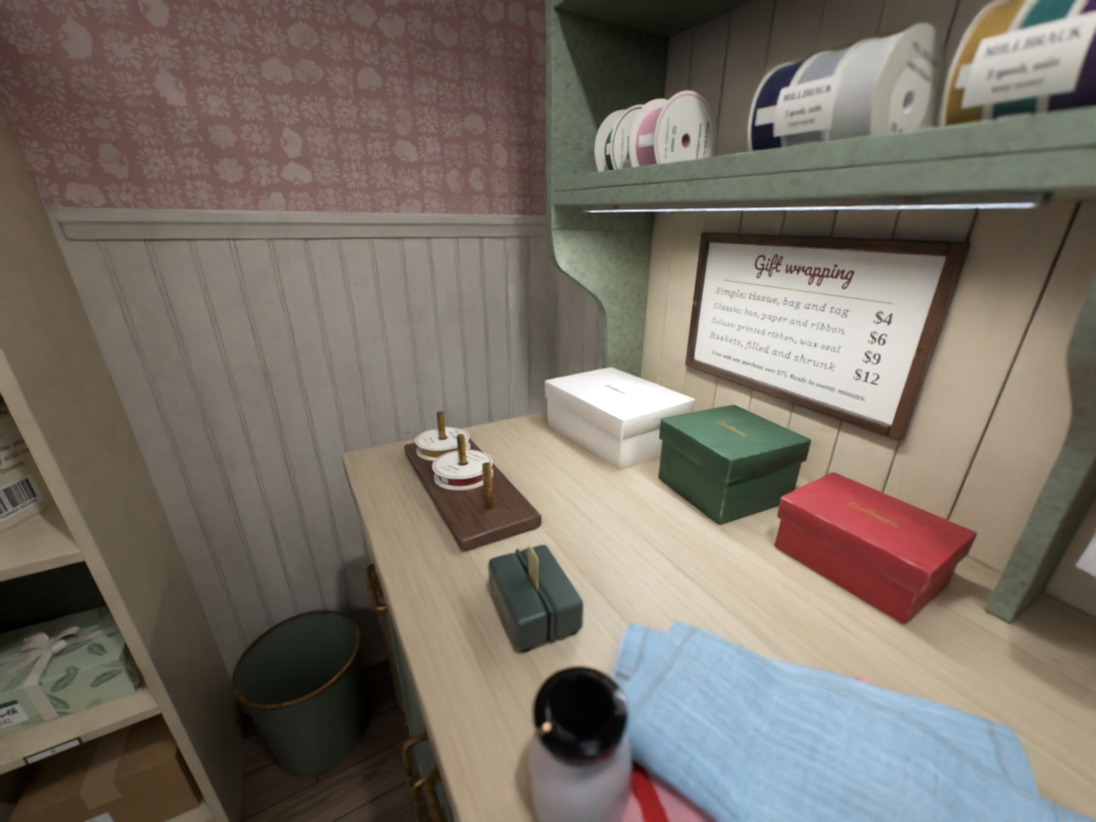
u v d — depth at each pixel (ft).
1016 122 1.003
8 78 2.382
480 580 1.737
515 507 2.057
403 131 3.326
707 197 1.733
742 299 2.554
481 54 3.401
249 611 3.984
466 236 3.773
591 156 2.674
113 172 2.683
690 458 2.148
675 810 1.064
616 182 2.154
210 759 3.210
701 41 2.487
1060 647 1.490
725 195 1.664
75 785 2.907
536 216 3.978
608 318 3.136
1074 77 0.958
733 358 2.684
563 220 2.726
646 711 1.173
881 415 2.051
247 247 3.105
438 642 1.481
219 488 3.532
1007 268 1.621
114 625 2.946
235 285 3.145
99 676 2.717
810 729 1.185
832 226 2.096
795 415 2.436
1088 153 0.925
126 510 2.767
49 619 3.251
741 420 2.294
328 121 3.094
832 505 1.791
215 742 3.380
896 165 1.206
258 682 3.873
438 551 1.885
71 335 2.569
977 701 1.319
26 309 2.179
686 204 1.939
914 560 1.504
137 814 3.091
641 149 2.102
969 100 1.104
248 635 4.054
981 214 1.652
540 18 3.512
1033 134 0.985
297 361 3.496
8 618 3.133
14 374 1.976
